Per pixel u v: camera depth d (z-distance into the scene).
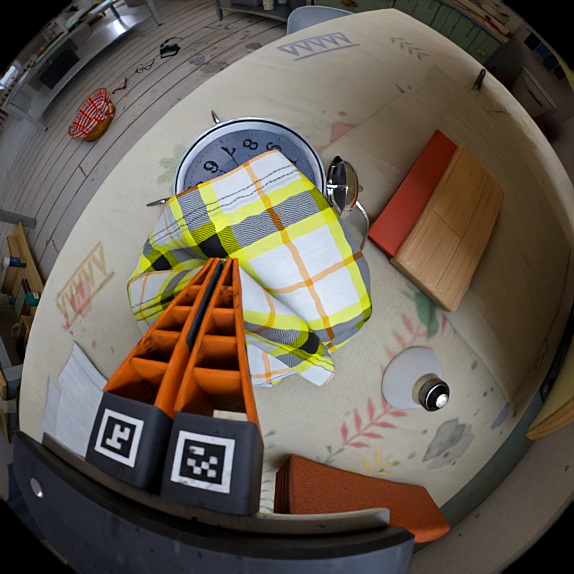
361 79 0.213
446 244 0.186
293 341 0.153
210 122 0.213
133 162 0.213
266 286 0.167
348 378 0.210
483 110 0.212
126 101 1.109
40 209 1.105
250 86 0.213
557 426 0.078
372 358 0.210
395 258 0.191
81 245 0.212
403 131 0.211
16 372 0.437
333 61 0.214
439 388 0.157
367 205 0.210
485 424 0.208
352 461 0.209
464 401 0.209
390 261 0.203
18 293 0.842
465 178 0.185
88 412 0.197
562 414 0.068
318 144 0.212
